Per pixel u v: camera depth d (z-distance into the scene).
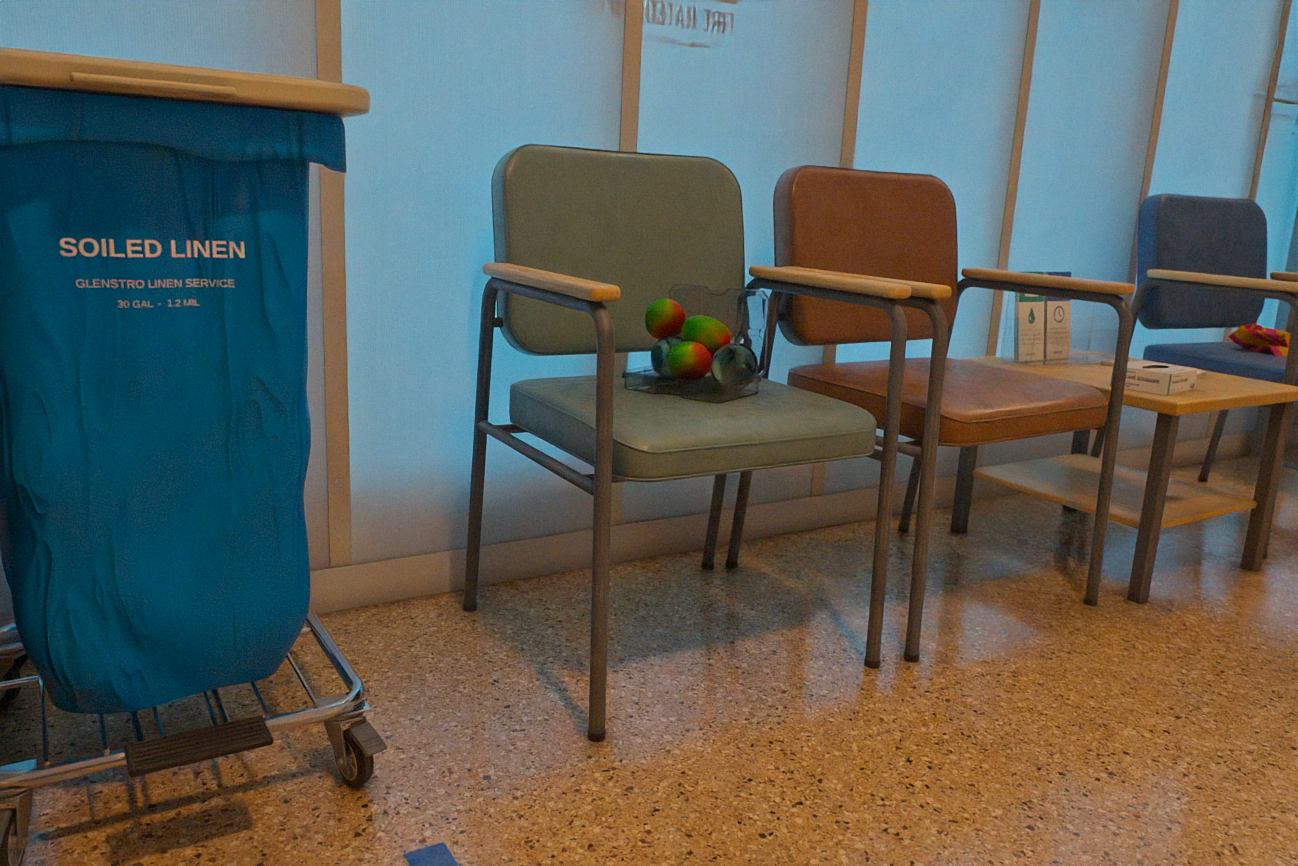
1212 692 1.738
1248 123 3.135
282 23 1.625
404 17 1.724
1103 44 2.695
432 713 1.537
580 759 1.432
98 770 1.165
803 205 2.015
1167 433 2.039
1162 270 2.630
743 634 1.874
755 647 1.822
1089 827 1.334
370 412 1.844
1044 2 2.539
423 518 1.946
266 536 1.272
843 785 1.402
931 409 1.704
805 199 2.020
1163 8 2.793
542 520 2.089
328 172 1.710
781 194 2.021
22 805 1.140
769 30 2.123
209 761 1.381
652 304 1.741
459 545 2.000
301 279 1.223
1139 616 2.056
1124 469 2.577
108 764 1.168
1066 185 2.741
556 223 1.758
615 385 1.743
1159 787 1.437
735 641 1.842
